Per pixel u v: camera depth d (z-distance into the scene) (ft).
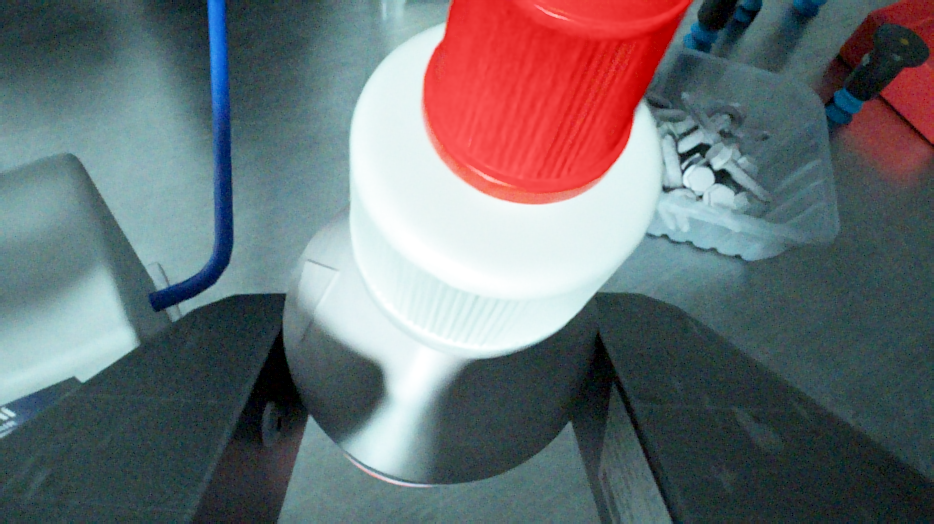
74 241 0.647
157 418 0.239
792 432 0.238
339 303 0.240
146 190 1.118
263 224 1.120
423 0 1.487
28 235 0.643
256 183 1.161
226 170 0.869
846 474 0.218
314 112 1.266
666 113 1.247
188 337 0.294
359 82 1.325
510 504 0.945
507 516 0.936
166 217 1.097
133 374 0.266
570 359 0.261
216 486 0.215
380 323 0.220
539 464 0.982
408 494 0.930
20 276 0.620
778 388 0.265
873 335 1.203
